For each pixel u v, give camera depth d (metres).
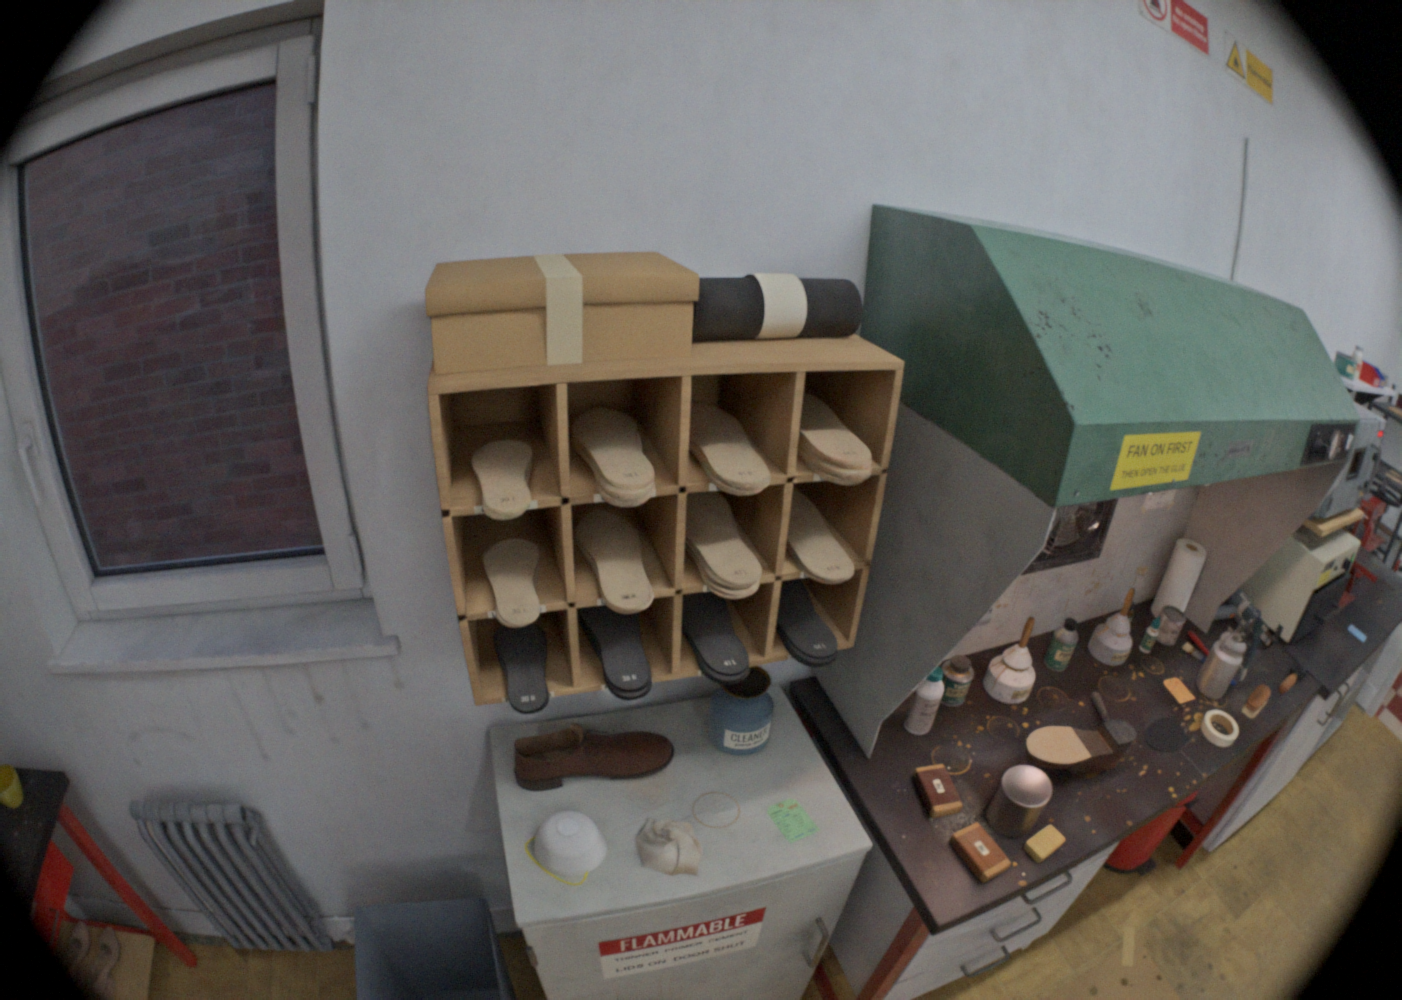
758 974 1.249
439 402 0.732
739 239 1.021
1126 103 1.060
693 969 1.149
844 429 0.954
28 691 0.948
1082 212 1.158
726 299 0.846
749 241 1.027
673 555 0.913
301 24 0.751
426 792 1.368
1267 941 1.373
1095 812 1.091
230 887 1.185
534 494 0.821
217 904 1.211
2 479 0.802
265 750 1.201
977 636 1.520
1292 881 1.556
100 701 1.025
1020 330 0.769
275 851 1.342
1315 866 1.572
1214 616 1.549
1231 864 1.723
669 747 1.240
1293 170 1.271
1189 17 0.974
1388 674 2.120
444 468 0.759
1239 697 1.332
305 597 1.213
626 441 0.900
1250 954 1.356
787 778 1.217
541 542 1.015
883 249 1.038
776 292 0.866
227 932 1.265
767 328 0.882
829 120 0.961
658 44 0.841
